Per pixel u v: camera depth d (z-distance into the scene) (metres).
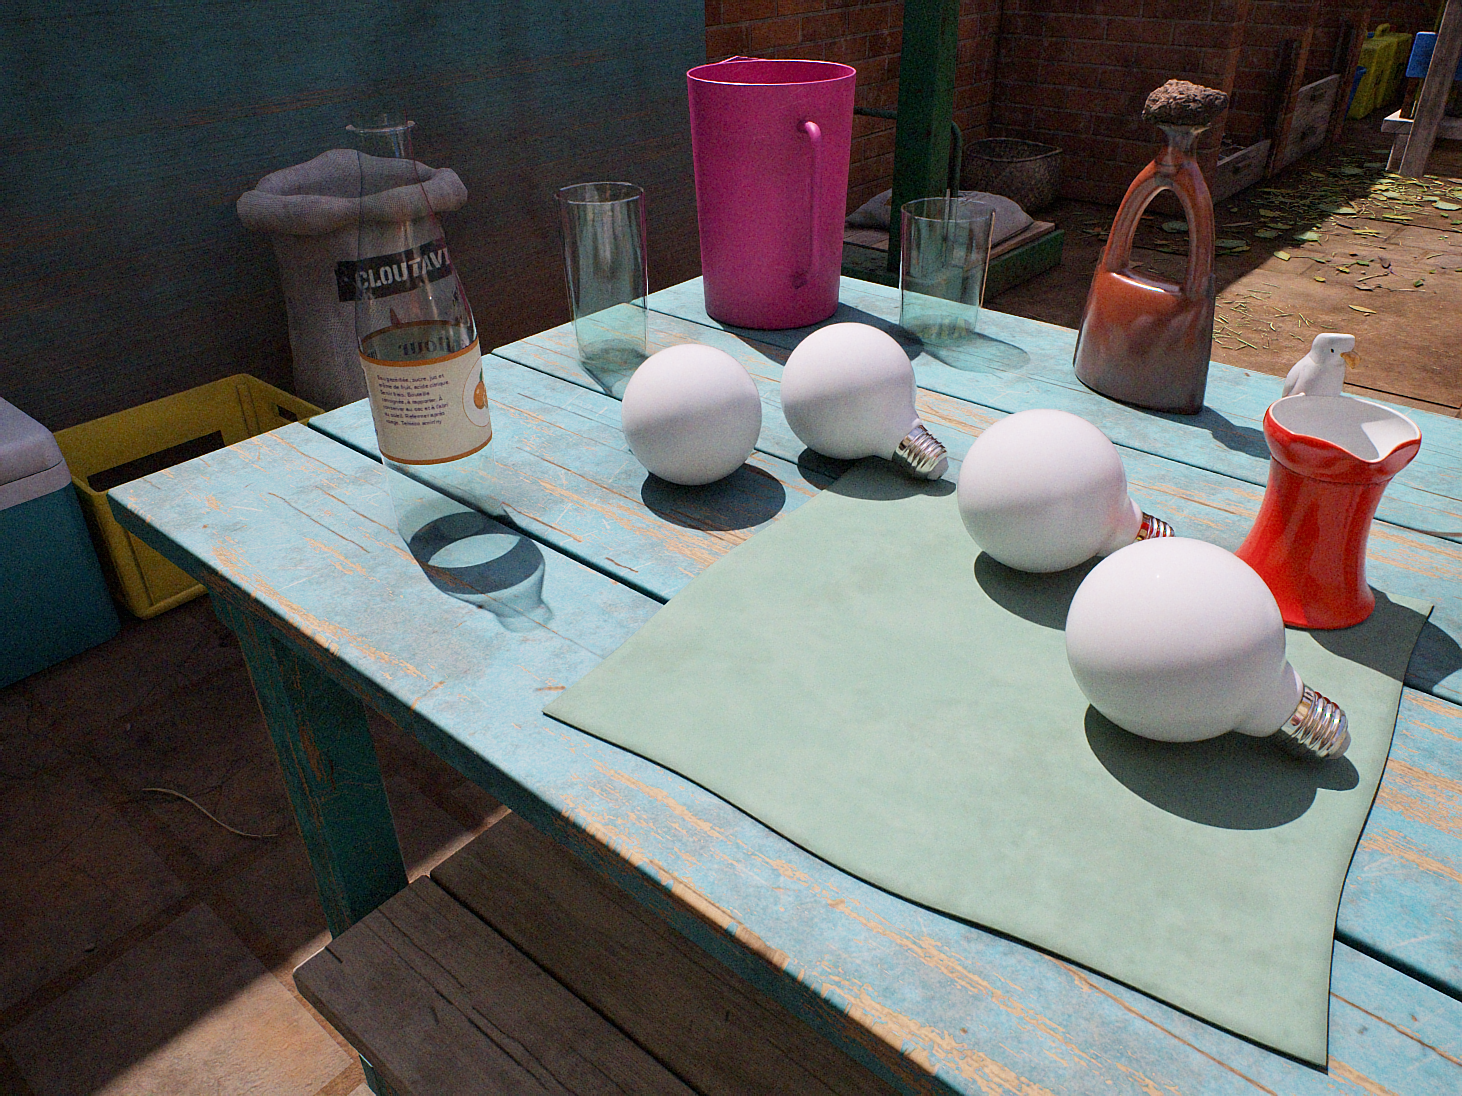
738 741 0.436
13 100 1.756
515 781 0.424
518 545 0.573
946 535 0.572
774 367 0.780
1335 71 4.680
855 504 0.601
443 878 0.753
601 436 0.685
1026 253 3.170
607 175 2.767
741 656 0.485
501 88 2.445
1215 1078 0.312
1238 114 4.282
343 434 0.694
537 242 2.666
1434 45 1.961
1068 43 3.821
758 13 2.993
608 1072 0.627
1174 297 0.673
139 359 2.039
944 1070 0.316
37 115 1.788
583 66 2.598
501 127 2.479
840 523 0.583
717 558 0.558
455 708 0.459
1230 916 0.358
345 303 1.892
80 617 1.684
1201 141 3.665
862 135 3.541
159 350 2.062
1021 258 3.156
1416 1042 0.320
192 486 0.637
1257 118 4.243
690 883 0.376
